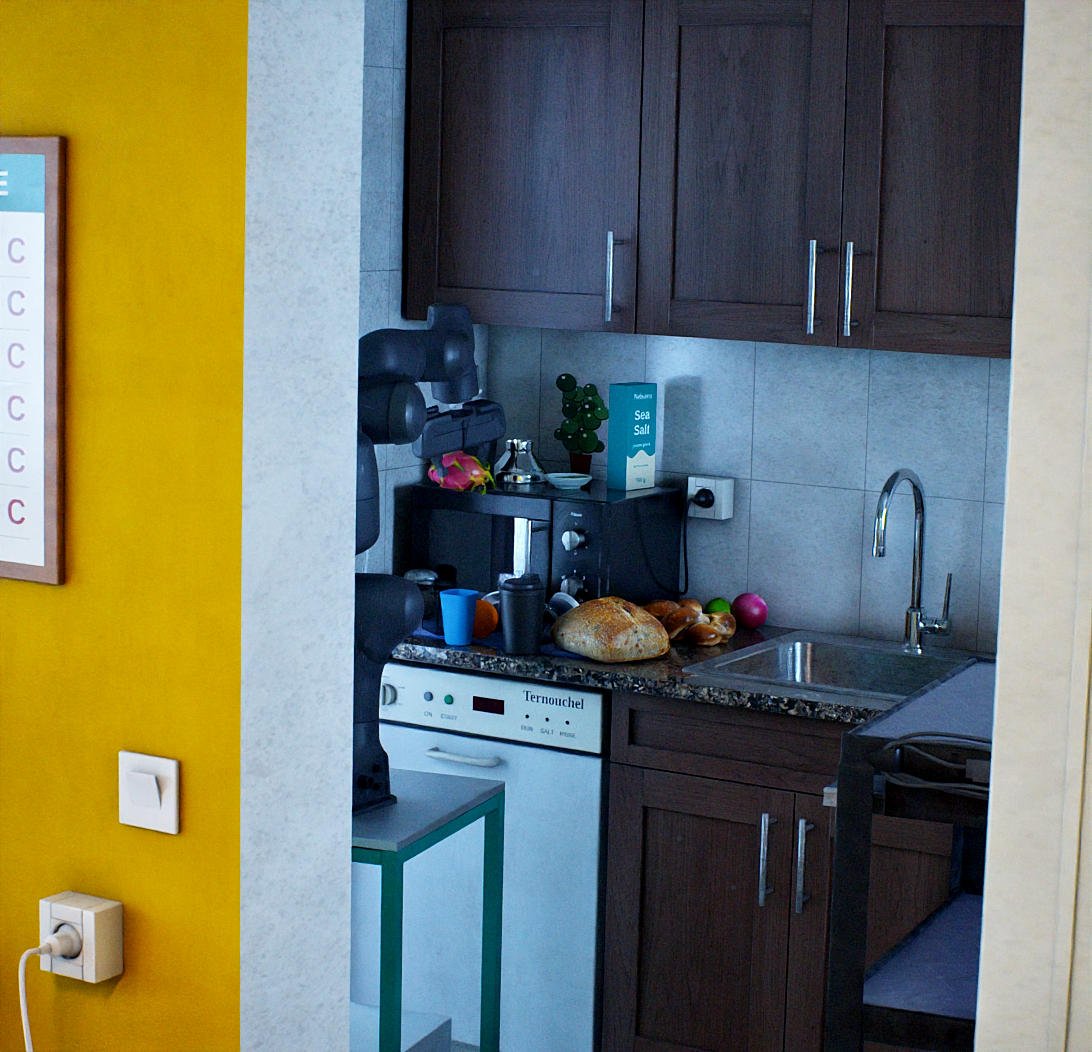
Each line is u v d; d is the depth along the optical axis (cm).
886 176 462.8
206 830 271.5
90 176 270.6
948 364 495.0
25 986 288.1
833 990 358.2
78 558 277.0
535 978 490.5
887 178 462.7
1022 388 169.5
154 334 268.2
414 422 431.8
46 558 277.7
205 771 270.7
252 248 261.9
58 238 272.2
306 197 268.8
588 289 497.6
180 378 267.0
